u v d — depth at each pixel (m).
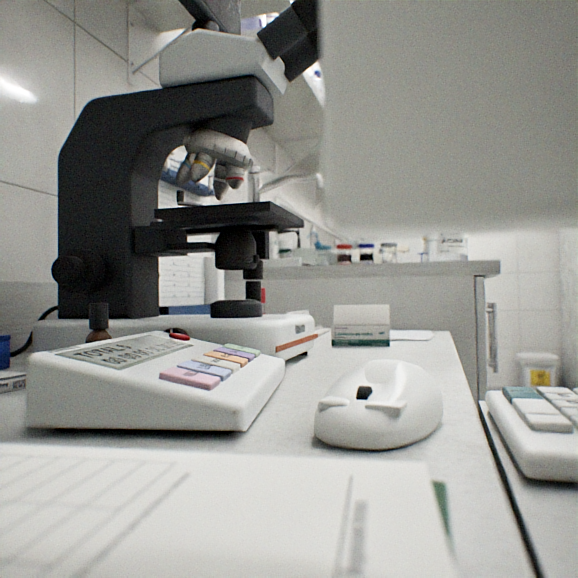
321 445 0.255
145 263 0.636
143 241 0.605
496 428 0.282
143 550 0.117
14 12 0.755
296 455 0.239
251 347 0.493
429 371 0.495
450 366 0.527
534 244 4.173
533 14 0.093
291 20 0.542
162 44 1.170
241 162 0.590
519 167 0.093
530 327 4.166
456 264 1.066
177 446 0.257
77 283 0.577
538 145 0.092
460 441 0.258
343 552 0.115
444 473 0.212
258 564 0.110
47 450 0.194
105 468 0.173
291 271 1.166
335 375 0.479
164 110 0.595
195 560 0.112
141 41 1.085
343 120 0.102
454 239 1.092
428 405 0.270
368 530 0.125
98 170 0.618
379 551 0.115
